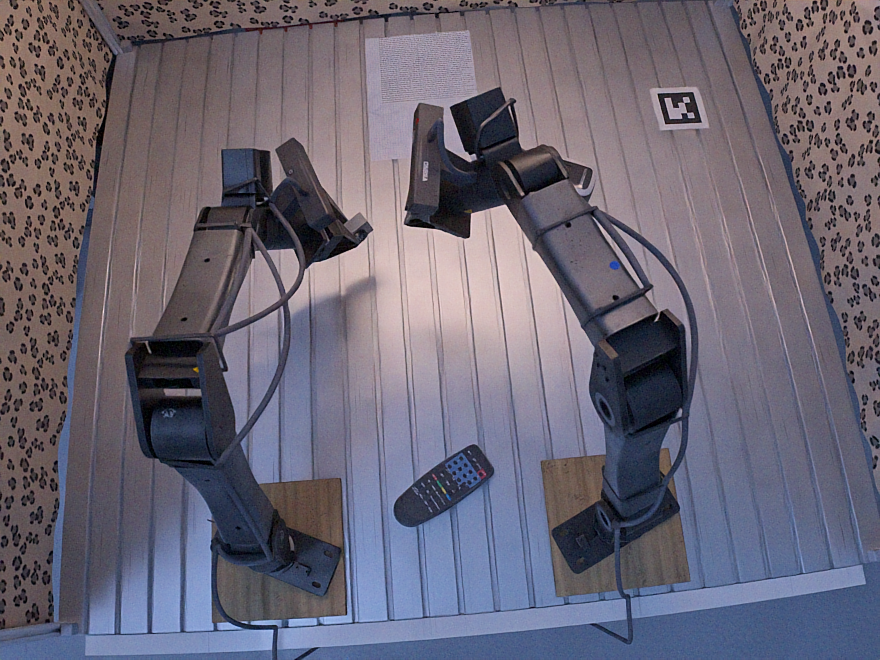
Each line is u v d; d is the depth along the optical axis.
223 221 0.732
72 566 0.945
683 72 1.220
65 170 1.072
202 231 0.717
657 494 0.788
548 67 1.242
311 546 0.932
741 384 1.016
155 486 0.995
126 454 1.012
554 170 0.654
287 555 0.864
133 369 0.588
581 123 1.183
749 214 1.118
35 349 0.962
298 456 0.995
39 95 1.006
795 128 1.110
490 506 0.966
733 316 1.054
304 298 1.081
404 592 0.927
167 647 0.908
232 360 1.048
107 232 1.131
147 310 1.080
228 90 1.227
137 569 0.943
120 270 1.106
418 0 1.251
